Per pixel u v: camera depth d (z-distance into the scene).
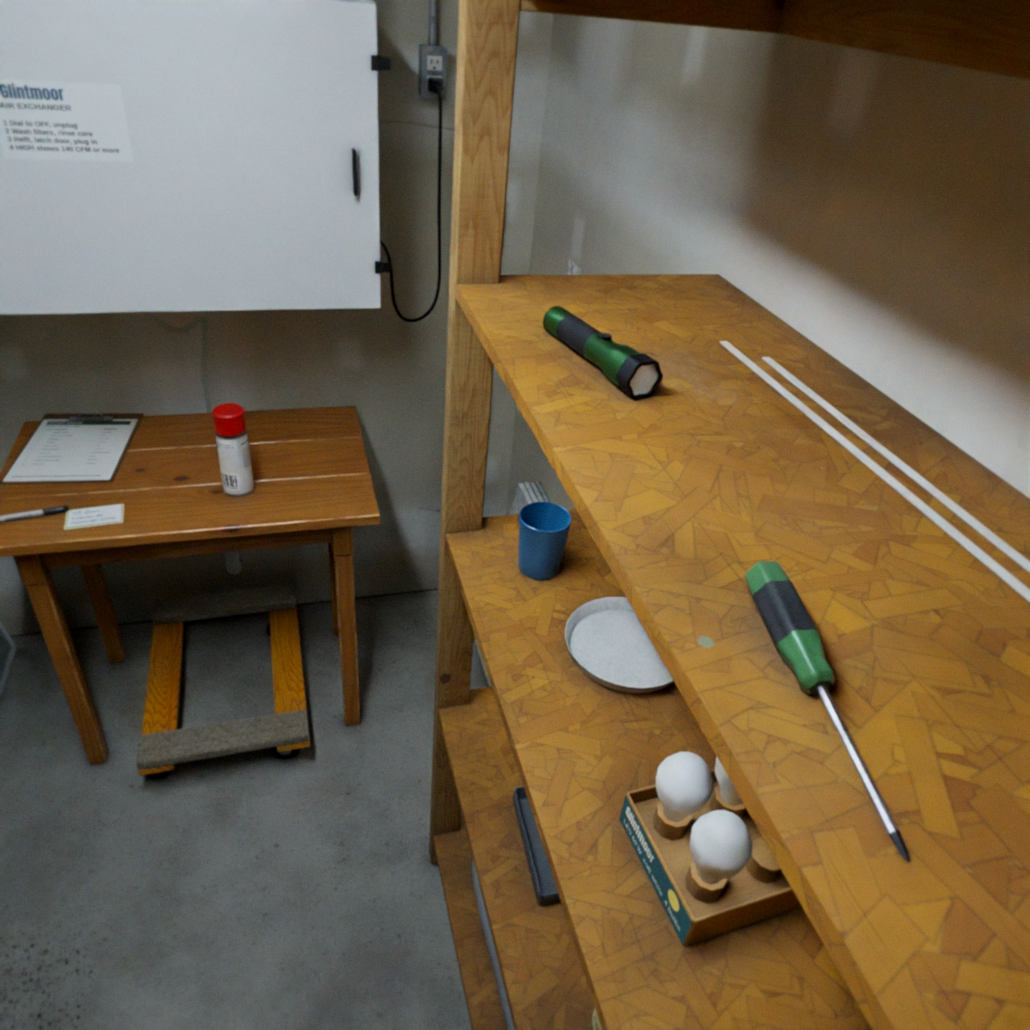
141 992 1.586
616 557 0.595
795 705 0.486
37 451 1.806
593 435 0.748
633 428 0.766
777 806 0.424
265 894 1.772
